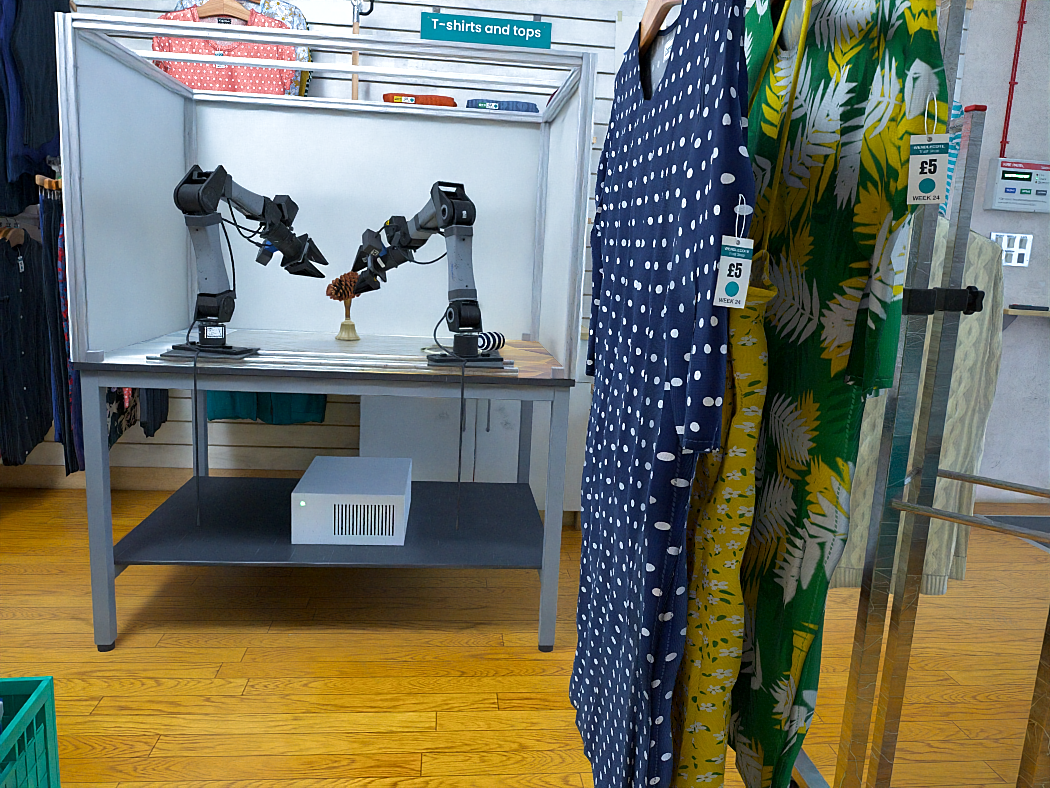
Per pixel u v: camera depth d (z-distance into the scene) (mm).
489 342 2396
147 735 1660
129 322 2159
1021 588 2700
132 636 2069
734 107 602
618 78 1014
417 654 2057
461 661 2034
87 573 2436
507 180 2702
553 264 2454
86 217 1880
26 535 2712
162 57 2101
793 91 724
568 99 2247
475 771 1603
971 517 887
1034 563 2946
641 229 853
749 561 898
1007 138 3412
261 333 2583
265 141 2602
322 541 2164
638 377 831
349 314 2535
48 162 2716
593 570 1014
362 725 1738
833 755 1715
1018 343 3592
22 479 3201
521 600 2412
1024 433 3678
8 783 1197
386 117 2626
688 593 855
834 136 747
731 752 1709
